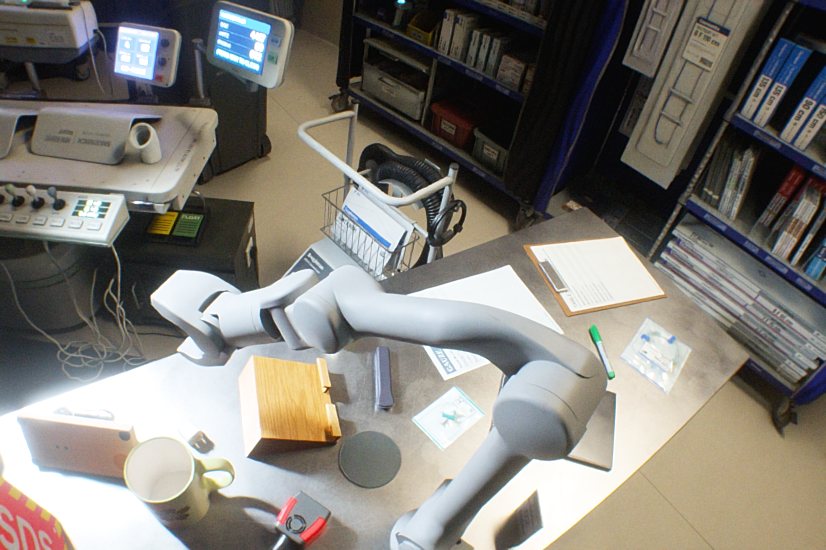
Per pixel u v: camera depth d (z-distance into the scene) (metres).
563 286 1.104
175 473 0.695
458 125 2.700
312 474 0.739
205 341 0.588
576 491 0.773
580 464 0.811
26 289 1.551
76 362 1.691
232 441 0.754
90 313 1.788
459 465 0.785
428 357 0.931
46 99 1.580
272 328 0.545
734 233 1.821
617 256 1.227
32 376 1.608
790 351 1.855
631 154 2.098
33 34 1.381
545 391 0.326
